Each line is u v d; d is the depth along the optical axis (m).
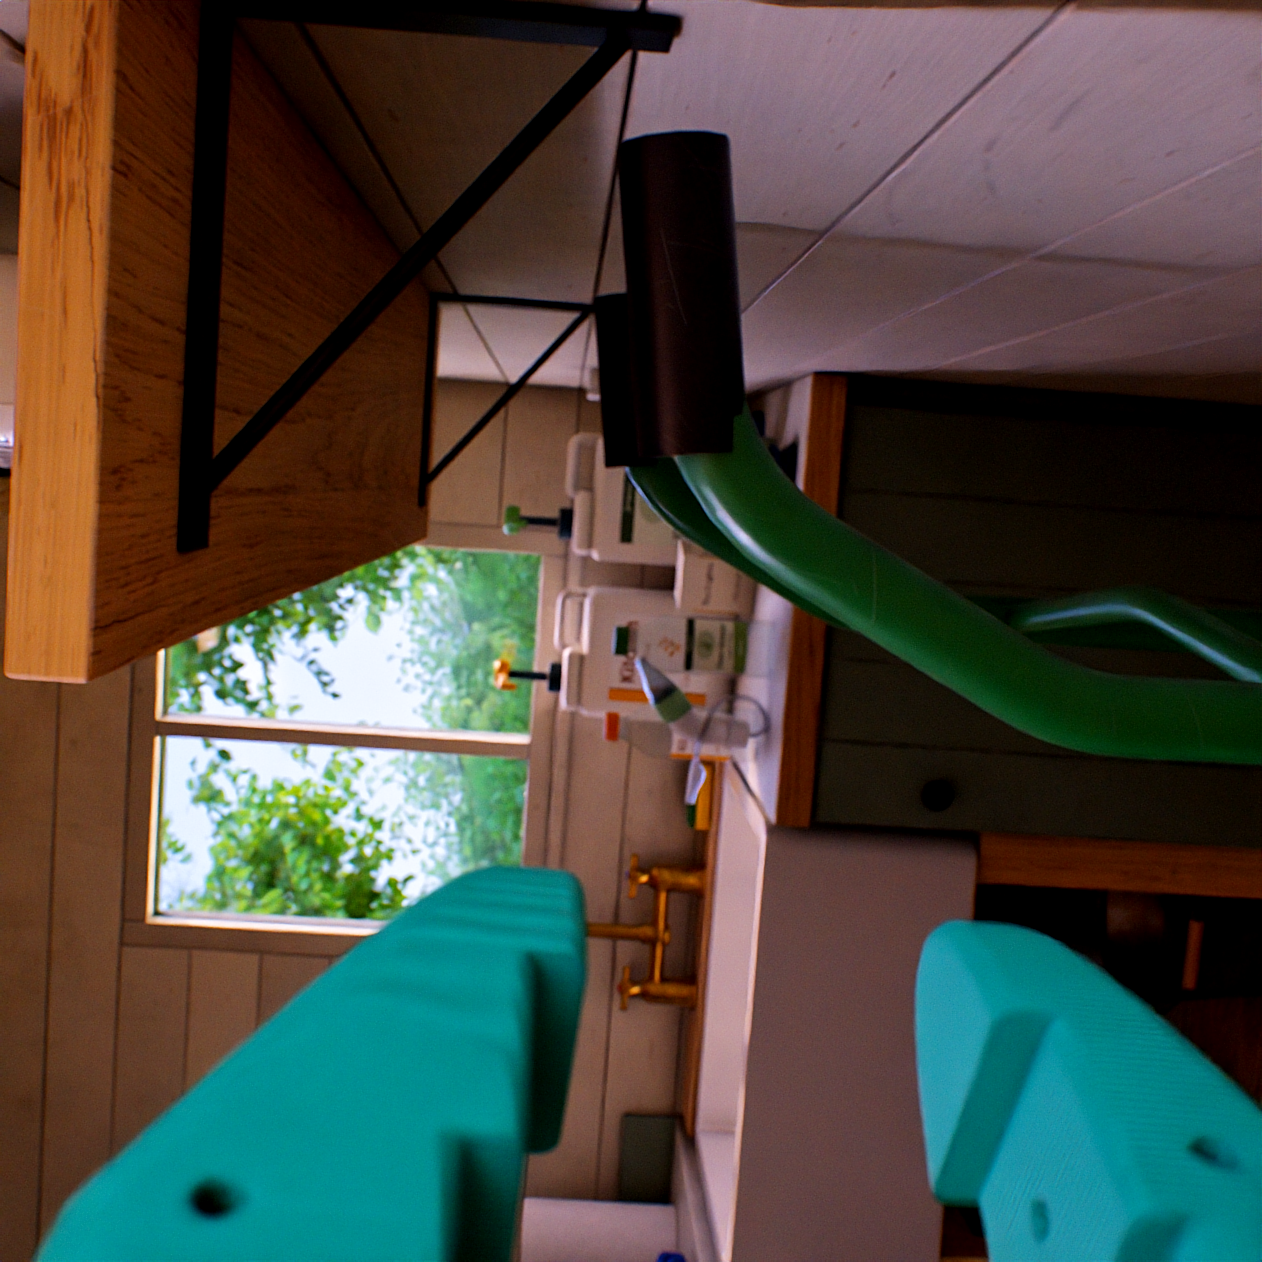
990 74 0.484
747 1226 1.798
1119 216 0.685
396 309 0.950
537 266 0.980
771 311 1.132
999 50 0.450
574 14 0.436
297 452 0.635
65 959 2.302
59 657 0.371
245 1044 0.051
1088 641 0.785
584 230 0.826
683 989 2.270
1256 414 1.697
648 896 2.329
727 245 0.413
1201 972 1.932
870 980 1.776
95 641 0.373
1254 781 1.718
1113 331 1.106
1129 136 0.540
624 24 0.437
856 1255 1.809
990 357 1.359
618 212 0.764
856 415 1.660
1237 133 0.525
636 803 2.314
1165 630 0.577
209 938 2.312
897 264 0.867
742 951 2.199
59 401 0.365
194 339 0.441
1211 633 0.538
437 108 0.572
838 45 0.456
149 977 2.310
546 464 2.259
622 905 2.329
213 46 0.434
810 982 1.772
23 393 0.365
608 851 2.320
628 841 2.319
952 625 0.423
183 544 0.447
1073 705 0.426
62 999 2.308
